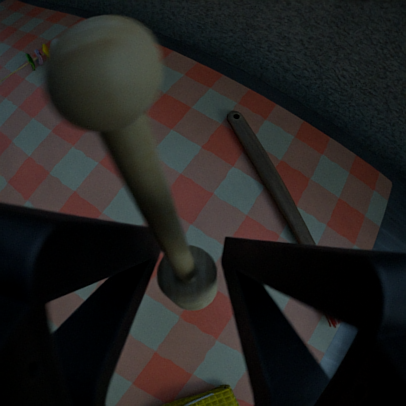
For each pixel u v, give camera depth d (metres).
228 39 0.377
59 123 0.315
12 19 0.395
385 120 0.332
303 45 0.319
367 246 0.300
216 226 0.291
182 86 0.348
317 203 0.311
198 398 0.221
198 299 0.093
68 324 0.059
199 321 0.259
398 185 0.334
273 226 0.297
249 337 0.068
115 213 0.286
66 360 0.050
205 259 0.098
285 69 0.369
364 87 0.314
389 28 0.221
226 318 0.262
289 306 0.271
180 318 0.258
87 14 0.398
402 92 0.278
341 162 0.334
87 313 0.063
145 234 0.075
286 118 0.347
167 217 0.052
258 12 0.310
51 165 0.296
